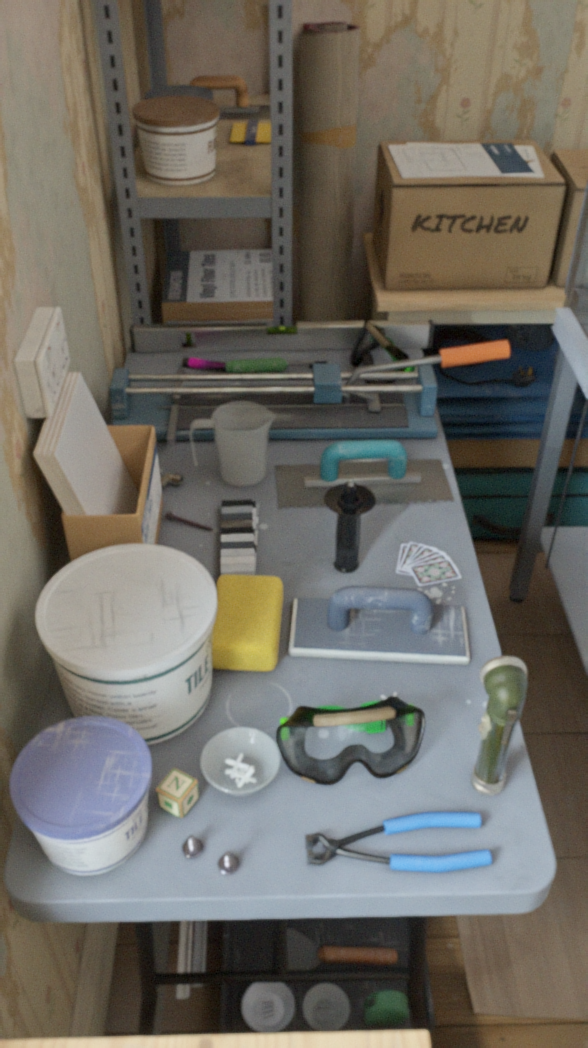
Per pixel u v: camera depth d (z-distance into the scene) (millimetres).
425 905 979
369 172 2486
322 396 1600
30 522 1224
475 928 1724
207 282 2374
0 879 1075
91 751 978
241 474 1535
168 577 1114
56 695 1169
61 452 1172
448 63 2316
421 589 1322
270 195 1770
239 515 1422
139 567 1128
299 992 1632
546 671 2214
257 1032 1580
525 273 2149
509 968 1666
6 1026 1092
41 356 1161
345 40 2132
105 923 1608
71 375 1299
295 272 2667
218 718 1142
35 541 1248
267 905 972
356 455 1460
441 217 2053
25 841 1011
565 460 2436
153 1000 1419
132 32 2177
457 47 2292
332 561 1368
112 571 1122
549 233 2088
